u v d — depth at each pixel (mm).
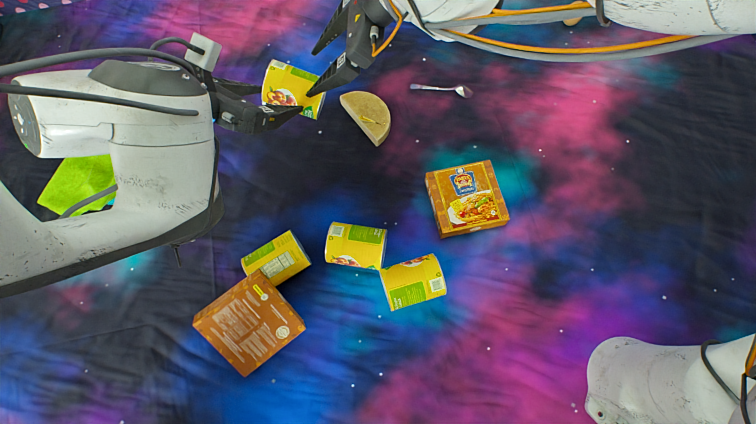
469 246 740
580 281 710
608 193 766
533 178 783
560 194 769
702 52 871
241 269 742
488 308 700
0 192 220
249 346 642
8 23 983
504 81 865
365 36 517
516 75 869
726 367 432
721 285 698
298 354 686
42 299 737
